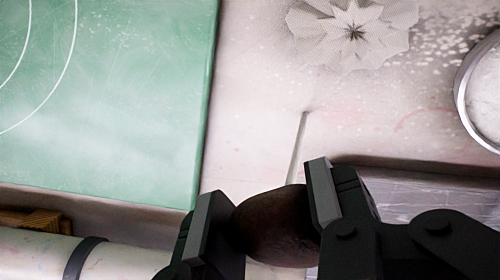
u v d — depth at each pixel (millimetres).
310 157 275
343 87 251
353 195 121
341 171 133
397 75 243
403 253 96
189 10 233
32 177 302
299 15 203
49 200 322
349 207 117
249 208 132
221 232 136
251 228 129
